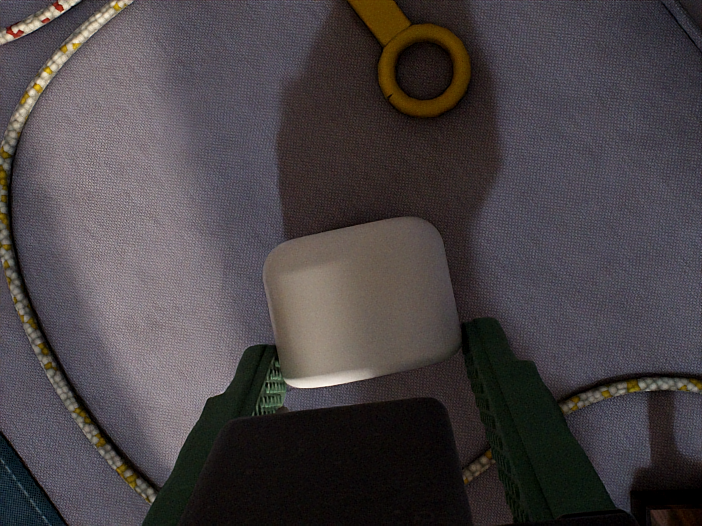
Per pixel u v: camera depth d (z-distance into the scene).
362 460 0.074
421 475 0.069
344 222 0.292
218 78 0.295
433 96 0.289
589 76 0.285
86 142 0.298
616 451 0.286
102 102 0.298
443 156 0.289
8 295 0.301
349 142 0.291
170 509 0.124
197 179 0.295
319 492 0.069
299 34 0.292
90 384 0.299
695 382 0.278
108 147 0.298
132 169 0.297
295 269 0.176
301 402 0.293
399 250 0.174
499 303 0.288
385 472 0.071
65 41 0.293
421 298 0.175
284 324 0.180
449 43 0.281
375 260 0.173
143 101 0.297
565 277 0.286
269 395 0.180
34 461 0.301
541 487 0.115
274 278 0.180
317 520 0.065
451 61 0.289
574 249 0.286
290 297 0.177
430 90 0.289
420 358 0.174
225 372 0.295
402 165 0.290
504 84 0.287
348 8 0.291
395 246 0.174
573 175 0.286
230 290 0.295
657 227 0.284
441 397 0.290
